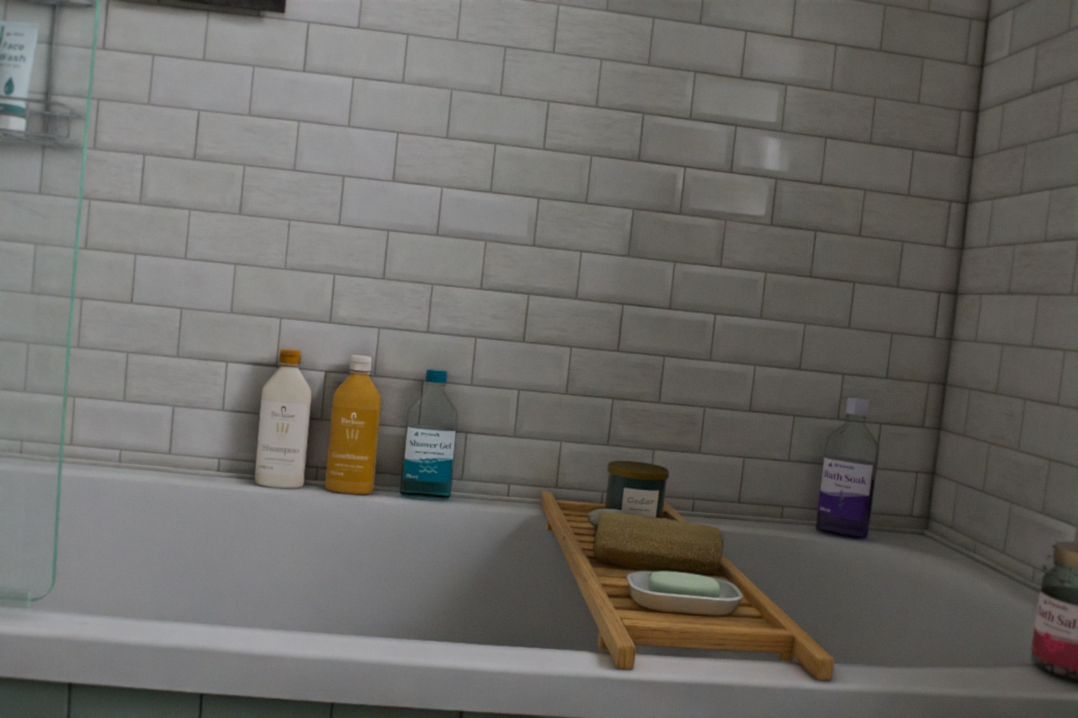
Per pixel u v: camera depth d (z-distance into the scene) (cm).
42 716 80.2
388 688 81.5
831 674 86.6
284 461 143.0
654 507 136.1
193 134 144.3
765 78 152.3
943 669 92.8
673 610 98.6
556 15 148.5
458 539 145.2
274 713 82.1
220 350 146.7
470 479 152.1
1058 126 134.0
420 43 146.5
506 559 146.0
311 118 145.8
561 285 151.2
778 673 87.6
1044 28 138.6
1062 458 126.3
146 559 140.4
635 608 100.1
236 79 144.2
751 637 92.0
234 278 146.5
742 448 155.9
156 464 146.9
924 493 159.5
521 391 151.9
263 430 142.7
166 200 144.4
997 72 150.5
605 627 91.2
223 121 144.4
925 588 140.6
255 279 146.5
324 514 143.2
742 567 148.5
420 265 148.8
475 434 151.8
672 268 152.9
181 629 83.0
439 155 147.9
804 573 148.1
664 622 92.3
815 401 156.5
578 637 147.2
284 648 81.4
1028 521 132.1
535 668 83.1
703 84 151.2
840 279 155.8
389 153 147.2
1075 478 123.0
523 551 146.3
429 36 146.9
